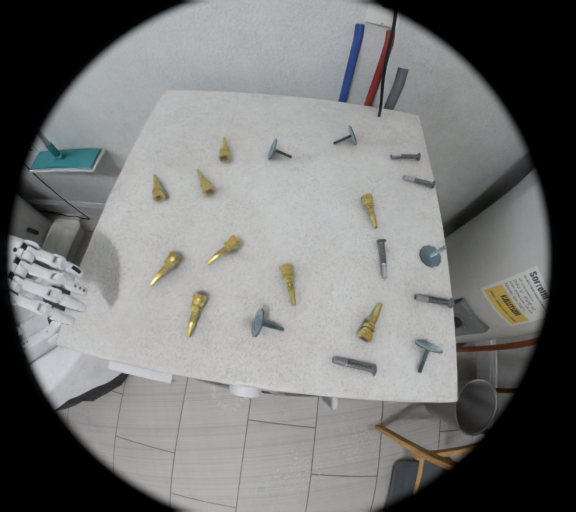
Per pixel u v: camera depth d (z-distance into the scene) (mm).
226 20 421
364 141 453
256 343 317
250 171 419
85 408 973
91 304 329
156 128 459
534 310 484
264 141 446
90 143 794
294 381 300
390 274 355
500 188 748
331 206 396
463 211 913
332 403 582
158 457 919
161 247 364
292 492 885
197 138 448
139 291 338
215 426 980
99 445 913
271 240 372
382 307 337
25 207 1059
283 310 333
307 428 986
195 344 314
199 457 930
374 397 294
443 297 343
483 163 668
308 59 488
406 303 339
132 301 333
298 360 310
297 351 314
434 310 336
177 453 931
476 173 713
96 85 565
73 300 258
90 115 670
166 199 396
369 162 433
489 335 705
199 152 434
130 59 501
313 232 378
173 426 973
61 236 1289
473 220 719
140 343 312
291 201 398
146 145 441
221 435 968
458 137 606
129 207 390
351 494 878
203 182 388
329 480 904
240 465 924
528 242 459
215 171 418
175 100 492
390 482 892
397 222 388
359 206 397
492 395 800
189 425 977
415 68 463
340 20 400
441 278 354
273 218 386
